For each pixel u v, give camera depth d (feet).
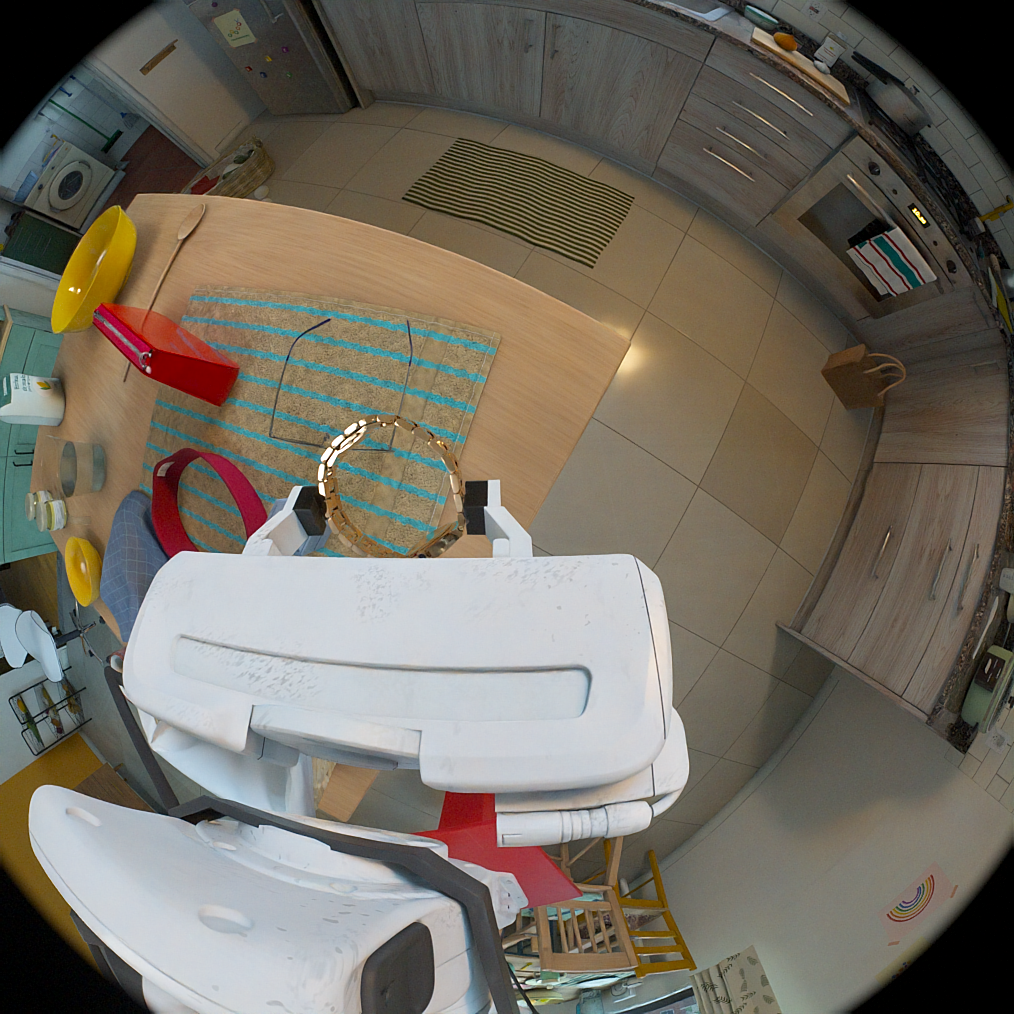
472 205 3.796
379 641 0.350
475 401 1.148
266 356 1.151
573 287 3.902
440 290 1.130
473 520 0.527
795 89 0.959
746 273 3.769
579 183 3.714
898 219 1.336
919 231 1.198
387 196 3.825
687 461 4.045
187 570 0.396
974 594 1.338
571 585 0.390
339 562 0.414
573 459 4.085
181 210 1.094
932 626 1.768
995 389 1.244
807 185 1.962
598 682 0.320
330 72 2.486
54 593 4.713
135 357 0.739
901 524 2.665
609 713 0.299
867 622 2.698
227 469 1.117
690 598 4.185
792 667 4.237
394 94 3.371
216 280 1.137
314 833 0.195
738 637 4.213
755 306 3.814
